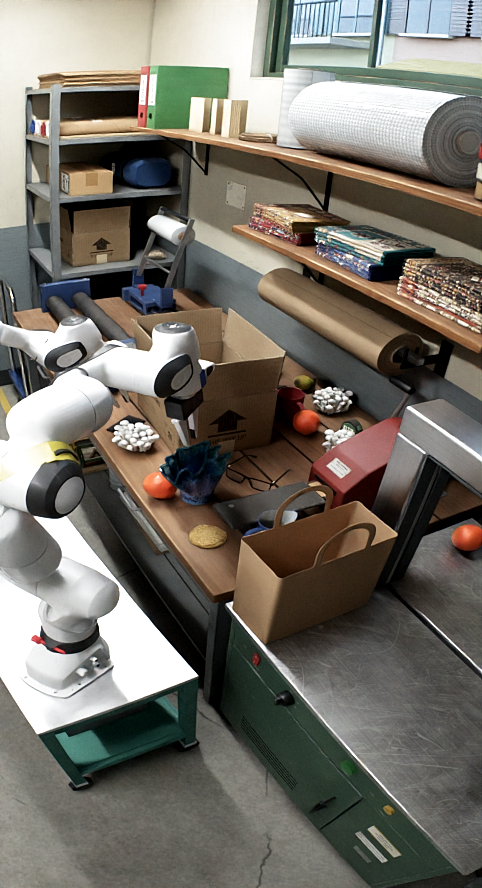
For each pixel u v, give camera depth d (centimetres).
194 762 165.4
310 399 209.6
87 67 246.2
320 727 112.6
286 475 173.4
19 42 221.2
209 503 161.4
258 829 144.3
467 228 143.8
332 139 134.8
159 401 177.5
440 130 109.9
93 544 247.5
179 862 132.2
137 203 311.3
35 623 140.3
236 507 149.4
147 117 210.3
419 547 150.7
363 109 120.9
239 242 241.8
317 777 122.5
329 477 155.4
